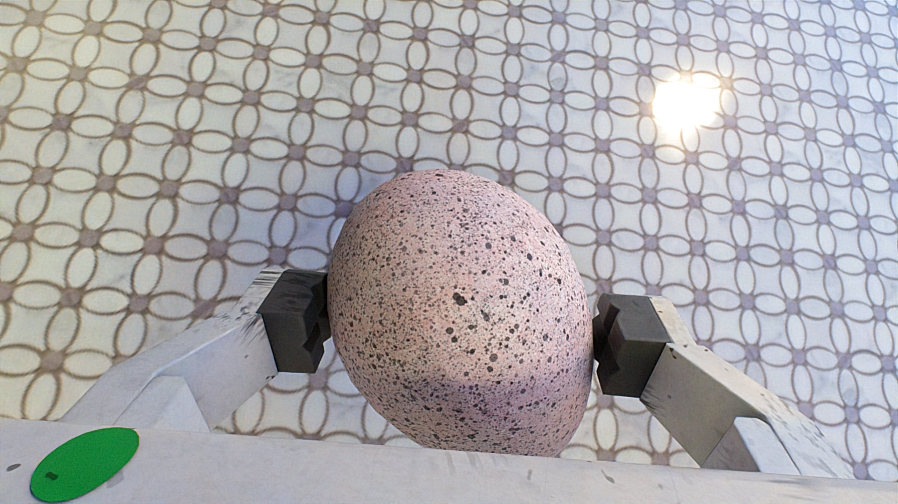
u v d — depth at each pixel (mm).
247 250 217
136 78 230
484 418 75
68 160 215
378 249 75
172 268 210
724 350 239
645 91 275
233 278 212
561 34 277
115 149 220
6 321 194
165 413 61
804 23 309
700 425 78
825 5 316
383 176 236
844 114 293
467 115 253
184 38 240
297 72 244
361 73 250
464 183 83
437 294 70
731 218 261
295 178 229
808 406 238
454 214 76
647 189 257
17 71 222
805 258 261
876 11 322
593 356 94
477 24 269
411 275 72
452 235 74
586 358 85
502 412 75
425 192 80
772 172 273
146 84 230
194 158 224
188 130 227
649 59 282
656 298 93
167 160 222
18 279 199
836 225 270
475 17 270
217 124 230
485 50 265
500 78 262
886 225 276
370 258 75
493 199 81
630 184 257
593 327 100
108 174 216
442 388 72
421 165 241
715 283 249
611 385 89
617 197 253
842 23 314
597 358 99
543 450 86
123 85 228
